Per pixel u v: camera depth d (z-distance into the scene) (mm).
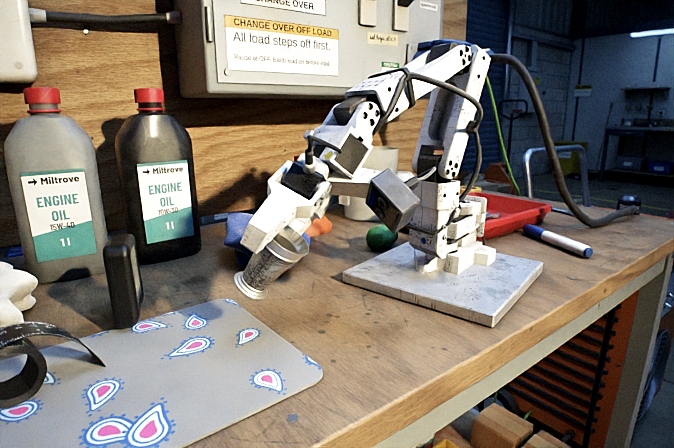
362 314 420
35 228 477
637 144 6686
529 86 634
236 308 429
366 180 362
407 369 327
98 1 587
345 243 654
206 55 566
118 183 656
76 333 383
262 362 333
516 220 684
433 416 369
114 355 342
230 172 766
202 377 314
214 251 621
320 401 291
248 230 312
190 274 530
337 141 352
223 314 416
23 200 467
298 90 661
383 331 386
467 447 1068
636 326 810
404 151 1025
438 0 799
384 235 602
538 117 640
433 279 470
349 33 692
